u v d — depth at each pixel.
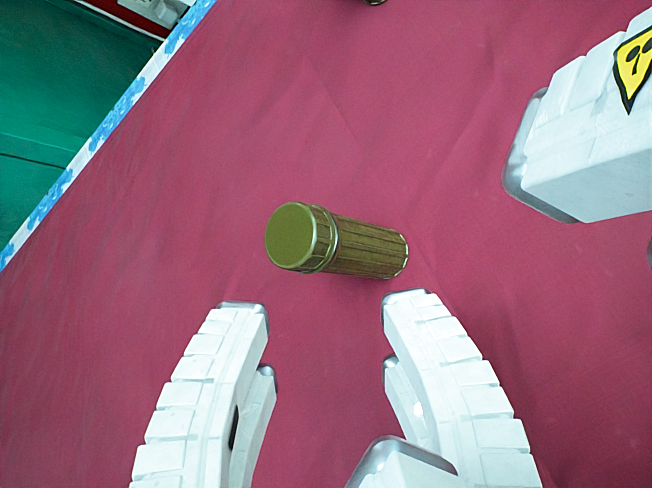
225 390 0.168
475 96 0.282
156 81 0.450
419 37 0.306
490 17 0.282
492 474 0.135
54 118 0.732
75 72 0.831
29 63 0.766
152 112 0.449
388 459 0.083
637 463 0.222
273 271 0.351
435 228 0.287
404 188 0.301
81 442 0.455
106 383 0.444
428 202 0.291
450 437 0.147
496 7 0.281
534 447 0.246
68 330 0.487
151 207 0.435
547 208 0.086
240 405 0.176
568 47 0.257
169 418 0.157
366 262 0.264
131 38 1.017
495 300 0.264
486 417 0.151
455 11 0.294
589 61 0.077
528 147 0.084
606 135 0.068
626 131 0.064
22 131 0.653
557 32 0.261
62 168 0.715
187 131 0.419
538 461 0.244
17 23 0.803
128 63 0.961
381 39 0.321
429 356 0.175
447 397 0.159
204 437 0.152
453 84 0.290
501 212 0.267
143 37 1.029
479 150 0.277
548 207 0.086
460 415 0.152
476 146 0.279
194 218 0.402
